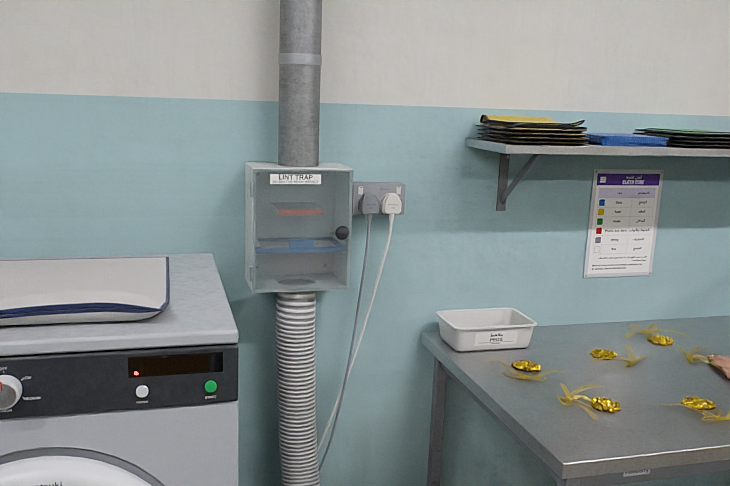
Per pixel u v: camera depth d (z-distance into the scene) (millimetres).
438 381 2000
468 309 2011
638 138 1835
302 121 1699
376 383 2031
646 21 2021
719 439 1434
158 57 1705
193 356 1139
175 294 1337
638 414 1536
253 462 1981
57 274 1439
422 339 2014
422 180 1943
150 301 1163
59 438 1115
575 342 1983
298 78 1677
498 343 1890
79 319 1140
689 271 2236
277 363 1847
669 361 1862
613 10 1988
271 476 2004
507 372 1746
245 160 1808
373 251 1947
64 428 1114
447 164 1952
